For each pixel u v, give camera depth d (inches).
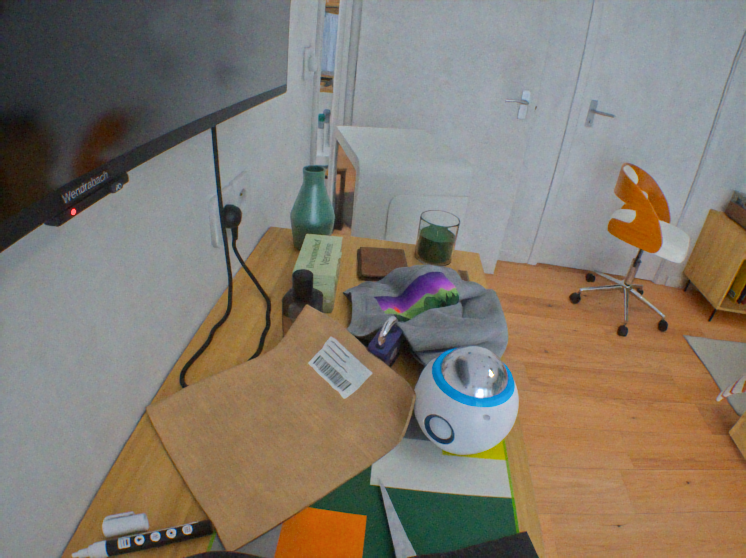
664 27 71.78
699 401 65.99
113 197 14.55
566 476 52.63
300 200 30.65
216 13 14.03
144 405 18.61
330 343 21.64
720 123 79.35
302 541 14.18
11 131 6.53
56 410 12.32
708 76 75.25
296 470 16.62
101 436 15.10
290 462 16.92
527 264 104.57
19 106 6.57
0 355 9.72
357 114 80.57
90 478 14.29
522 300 89.86
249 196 29.06
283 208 40.51
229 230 26.24
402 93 77.88
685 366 74.47
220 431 17.85
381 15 70.31
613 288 88.05
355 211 51.59
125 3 8.89
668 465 54.03
